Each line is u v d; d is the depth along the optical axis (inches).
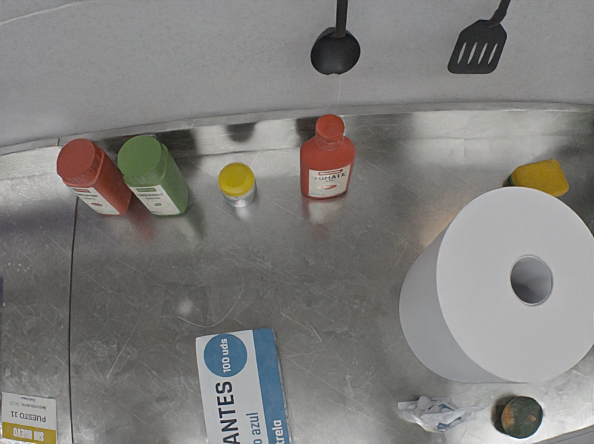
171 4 19.43
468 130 31.11
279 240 29.81
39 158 29.62
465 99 29.08
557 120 29.89
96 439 25.28
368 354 27.13
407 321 25.96
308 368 26.93
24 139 28.76
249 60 24.16
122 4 18.87
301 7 20.55
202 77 25.19
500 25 19.99
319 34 22.54
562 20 21.00
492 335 18.97
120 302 28.51
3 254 29.77
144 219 30.51
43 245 29.97
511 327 19.06
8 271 29.30
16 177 31.91
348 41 21.78
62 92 24.54
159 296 28.63
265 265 29.24
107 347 27.46
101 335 27.73
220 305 28.39
